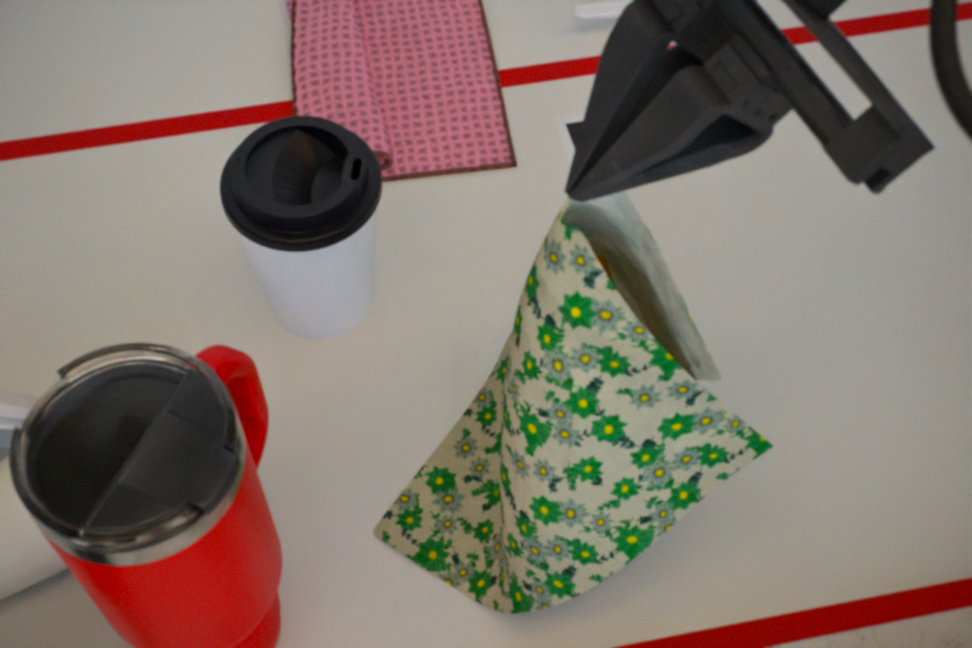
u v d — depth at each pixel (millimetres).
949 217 836
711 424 555
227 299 793
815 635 672
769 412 750
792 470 728
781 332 783
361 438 738
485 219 832
